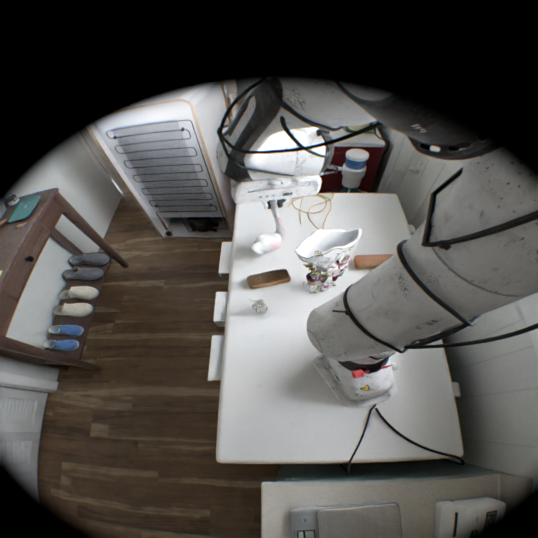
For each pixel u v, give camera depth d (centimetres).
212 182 146.0
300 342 71.1
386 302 26.8
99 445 140.2
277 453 60.4
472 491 53.1
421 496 53.6
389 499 53.8
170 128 110.8
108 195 203.2
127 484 131.6
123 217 210.7
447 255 17.6
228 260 85.0
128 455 137.9
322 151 39.0
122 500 128.0
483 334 65.8
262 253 78.9
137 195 156.2
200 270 184.6
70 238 167.1
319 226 87.1
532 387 49.9
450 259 17.5
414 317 25.7
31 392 139.5
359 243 83.7
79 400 150.9
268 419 63.6
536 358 49.0
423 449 59.3
